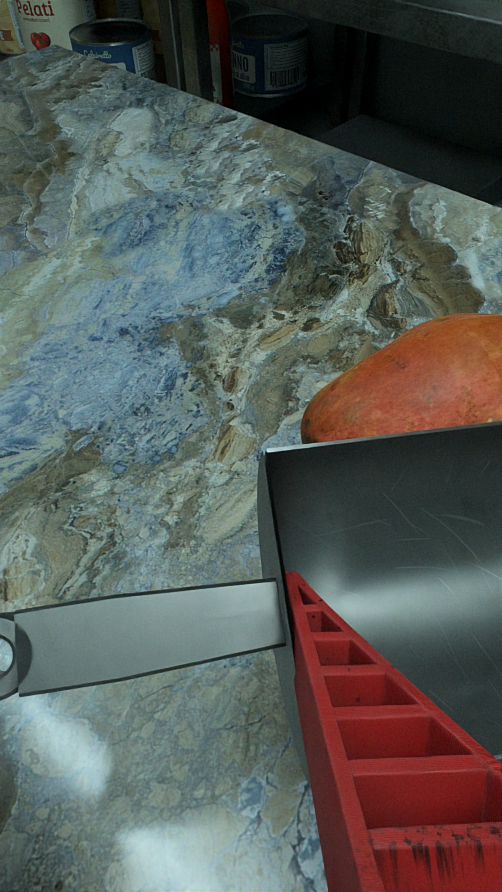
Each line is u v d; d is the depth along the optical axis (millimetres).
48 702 247
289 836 215
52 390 366
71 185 535
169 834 216
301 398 357
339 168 545
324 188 521
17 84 697
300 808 220
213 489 315
